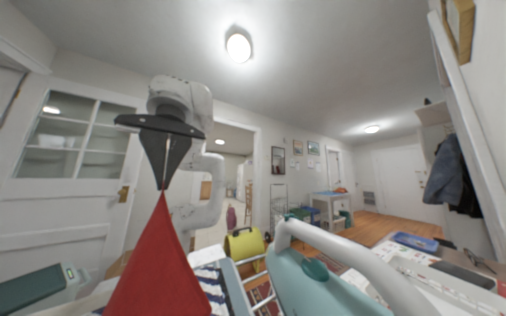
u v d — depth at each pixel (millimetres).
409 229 2395
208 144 4532
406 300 93
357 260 122
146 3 830
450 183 1058
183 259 116
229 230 2178
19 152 881
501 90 280
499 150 394
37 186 892
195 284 113
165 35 1018
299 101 1859
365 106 1951
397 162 3287
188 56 1193
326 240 155
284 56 1173
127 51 1157
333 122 2532
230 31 980
